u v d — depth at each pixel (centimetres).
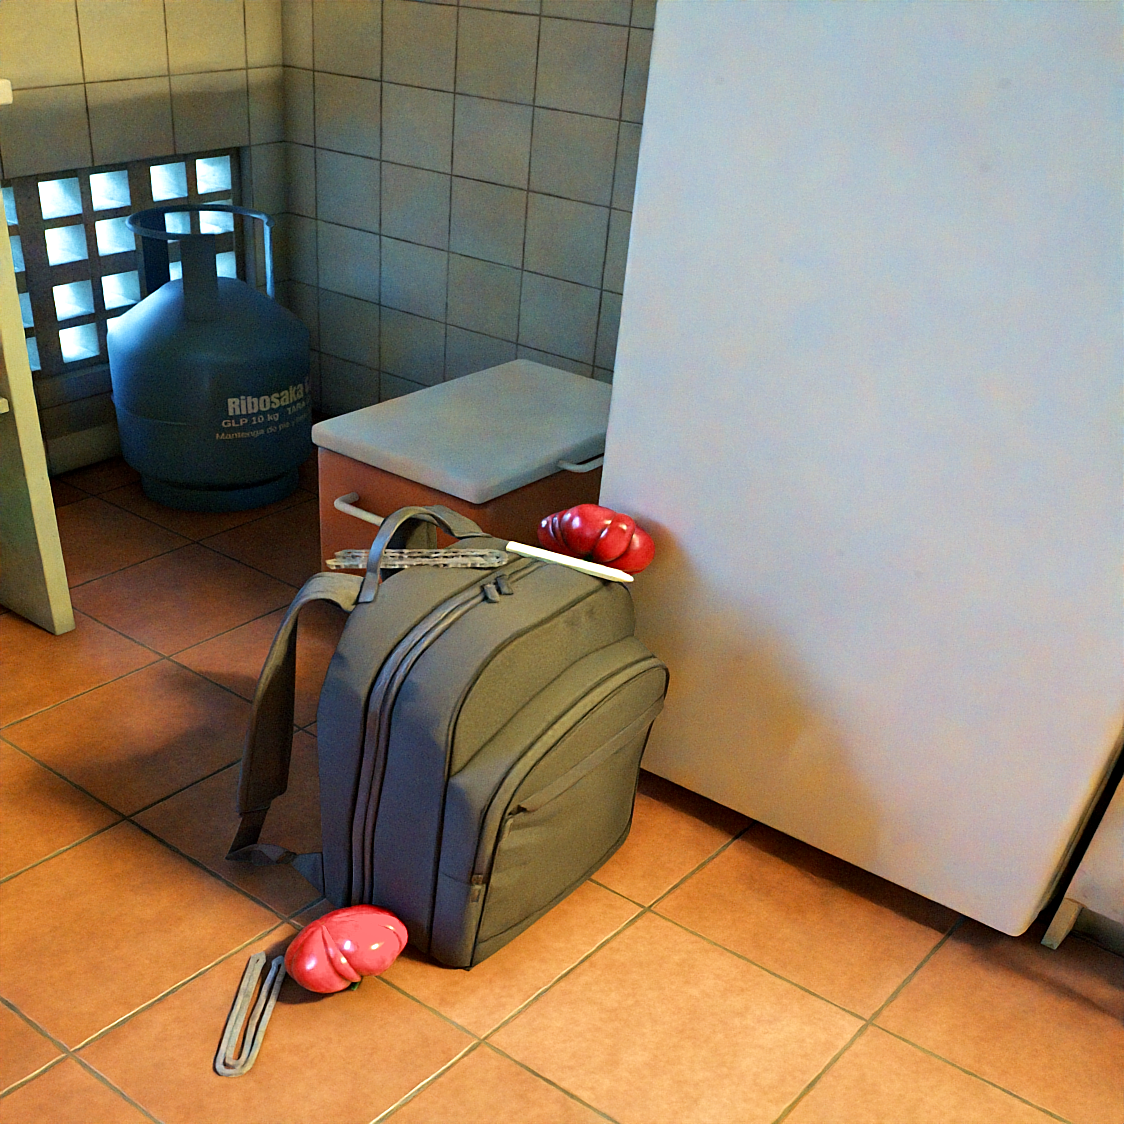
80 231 211.3
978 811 127.0
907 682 125.2
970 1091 118.8
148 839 144.2
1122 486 103.7
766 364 118.5
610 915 137.5
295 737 162.5
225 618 186.7
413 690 112.4
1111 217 94.8
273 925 133.6
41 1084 114.2
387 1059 119.1
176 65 206.1
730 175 111.9
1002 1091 118.9
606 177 192.7
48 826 145.1
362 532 180.2
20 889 136.0
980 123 97.3
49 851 141.5
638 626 143.6
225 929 132.7
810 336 114.5
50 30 187.8
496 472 165.5
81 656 176.0
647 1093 117.1
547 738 115.3
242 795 132.1
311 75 218.3
